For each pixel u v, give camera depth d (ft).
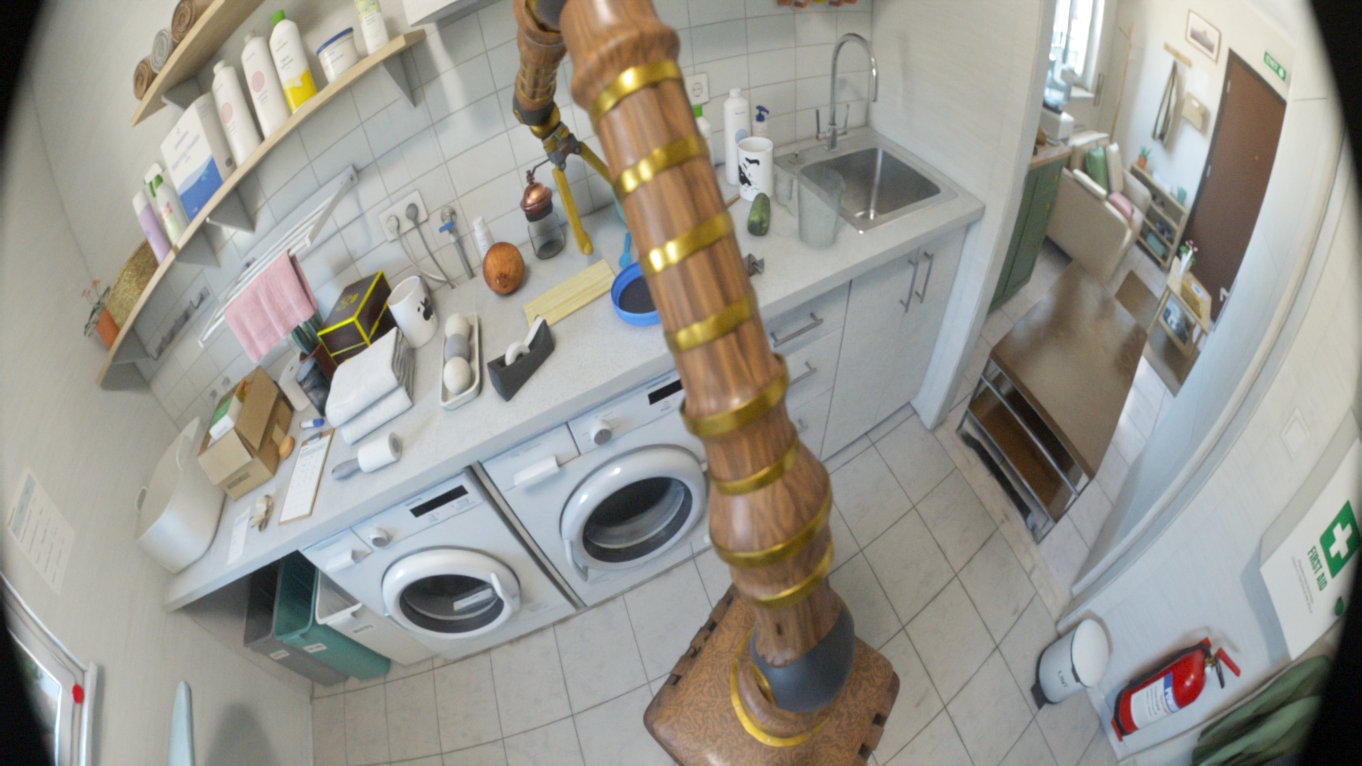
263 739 2.422
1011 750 2.585
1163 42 3.804
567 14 0.935
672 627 4.384
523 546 3.489
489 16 2.681
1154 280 6.082
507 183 3.570
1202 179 3.957
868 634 3.920
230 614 2.718
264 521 2.186
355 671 3.801
